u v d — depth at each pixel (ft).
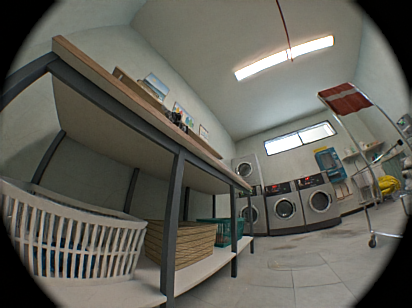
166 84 5.181
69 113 0.972
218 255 1.999
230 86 7.497
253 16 3.236
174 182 1.381
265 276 1.570
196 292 1.241
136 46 3.708
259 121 10.407
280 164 9.039
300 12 2.227
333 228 3.000
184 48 5.164
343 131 5.887
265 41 4.359
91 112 1.048
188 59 5.814
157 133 1.377
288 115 9.237
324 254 1.505
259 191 7.012
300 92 6.870
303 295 0.630
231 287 1.378
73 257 0.382
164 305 0.546
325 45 3.095
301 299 0.571
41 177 0.787
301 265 1.524
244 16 3.327
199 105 7.940
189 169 2.617
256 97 8.097
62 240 0.535
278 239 4.356
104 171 2.093
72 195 1.312
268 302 0.769
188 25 3.948
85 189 1.594
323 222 3.662
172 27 3.975
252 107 9.027
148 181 3.109
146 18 3.262
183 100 6.205
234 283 1.512
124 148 1.863
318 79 5.411
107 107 0.849
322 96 2.435
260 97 8.044
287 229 4.793
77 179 1.496
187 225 3.011
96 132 1.417
